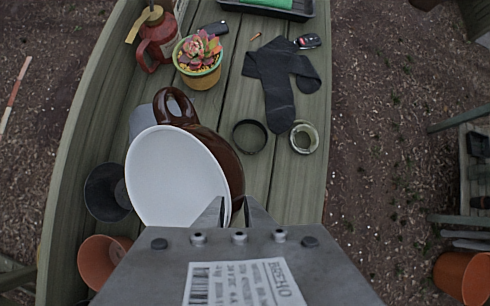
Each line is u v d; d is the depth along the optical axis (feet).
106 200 1.176
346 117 4.436
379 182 4.213
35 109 4.001
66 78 4.214
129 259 0.204
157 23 1.137
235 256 0.223
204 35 1.181
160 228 0.277
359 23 5.046
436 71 4.947
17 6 4.590
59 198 0.873
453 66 5.107
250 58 1.510
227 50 1.526
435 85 4.888
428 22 5.376
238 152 1.380
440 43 5.223
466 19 5.575
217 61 1.197
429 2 5.065
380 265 3.865
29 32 4.424
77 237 1.028
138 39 1.378
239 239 0.245
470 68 5.167
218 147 0.531
